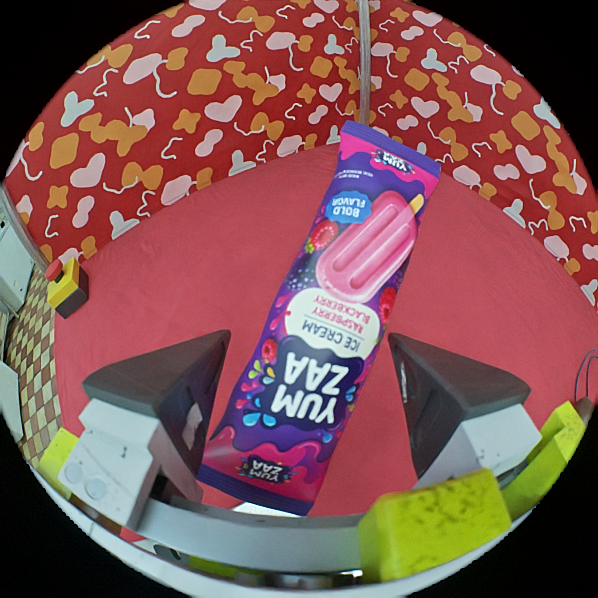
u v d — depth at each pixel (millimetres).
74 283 264
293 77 375
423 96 376
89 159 254
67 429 175
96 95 179
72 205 279
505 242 328
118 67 165
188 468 52
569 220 233
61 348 247
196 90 296
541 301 250
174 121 318
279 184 435
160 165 362
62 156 207
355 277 86
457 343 232
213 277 305
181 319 270
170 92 270
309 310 85
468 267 295
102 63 135
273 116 428
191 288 297
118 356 242
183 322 268
